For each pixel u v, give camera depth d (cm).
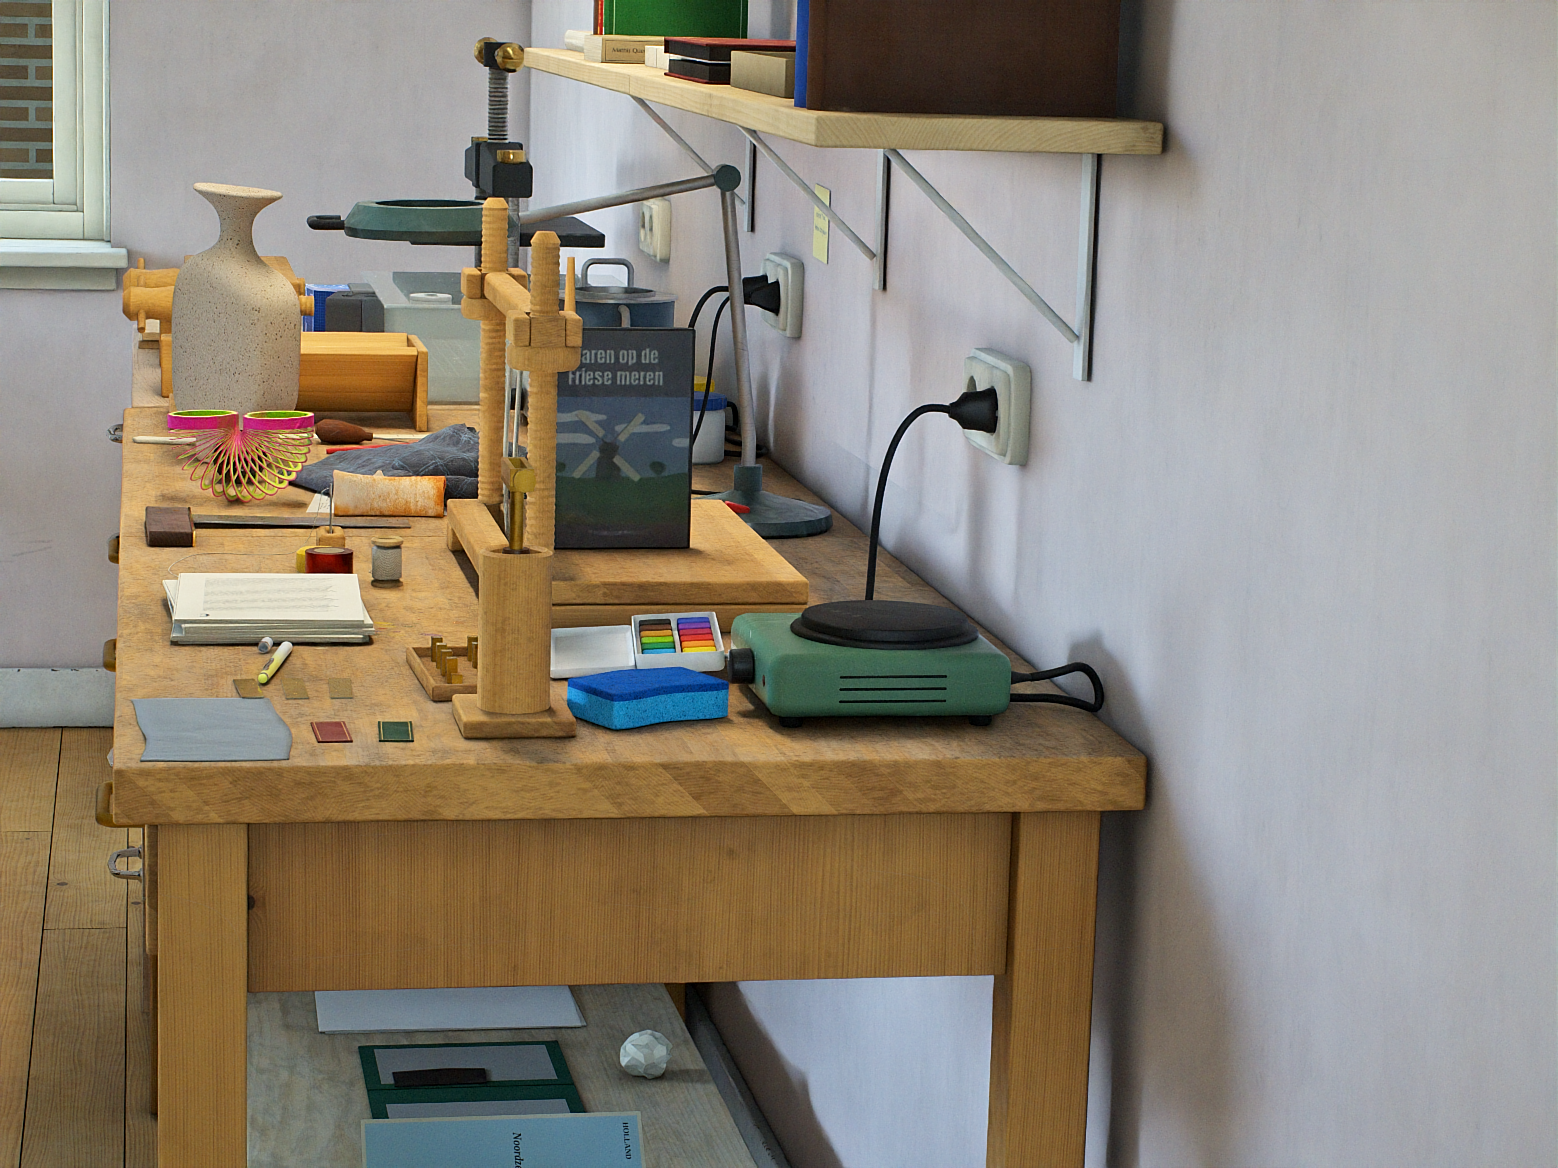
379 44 620.3
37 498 623.4
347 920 237.7
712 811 236.9
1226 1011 226.2
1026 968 245.3
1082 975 246.1
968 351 296.1
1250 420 221.1
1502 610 180.3
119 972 479.1
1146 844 244.1
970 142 236.0
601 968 241.6
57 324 618.6
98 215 633.2
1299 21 211.6
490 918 239.5
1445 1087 188.3
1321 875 208.0
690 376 293.9
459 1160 327.8
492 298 305.7
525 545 245.5
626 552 293.8
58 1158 404.3
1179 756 236.3
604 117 526.6
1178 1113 236.7
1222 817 227.0
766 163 391.0
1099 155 255.7
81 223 632.9
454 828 237.9
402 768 232.5
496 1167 328.0
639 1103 358.5
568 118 570.6
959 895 245.5
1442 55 188.4
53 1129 414.2
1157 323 241.2
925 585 307.7
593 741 241.2
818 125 233.9
